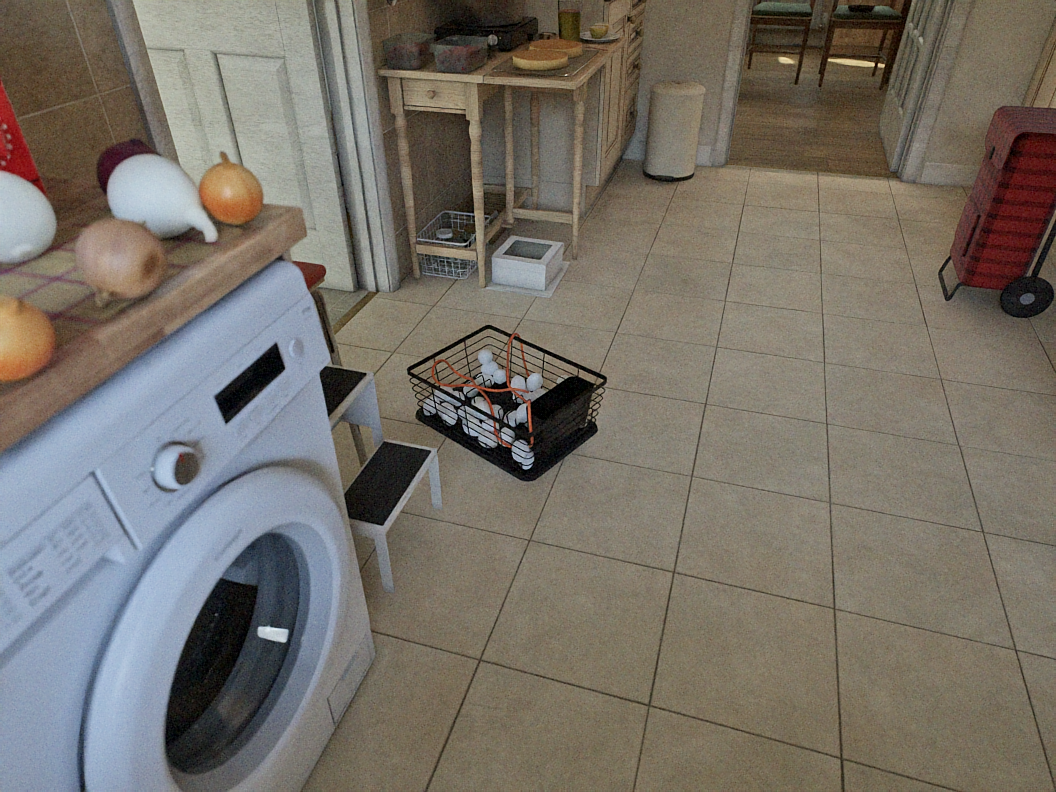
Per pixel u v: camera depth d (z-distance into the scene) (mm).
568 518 1753
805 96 5089
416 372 2277
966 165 3547
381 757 1280
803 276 2809
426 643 1468
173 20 2321
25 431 606
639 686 1388
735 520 1745
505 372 2179
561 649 1455
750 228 3197
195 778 875
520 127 3165
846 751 1286
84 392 656
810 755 1280
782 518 1750
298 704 1049
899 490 1828
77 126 1373
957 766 1266
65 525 649
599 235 3146
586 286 2753
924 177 3622
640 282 2777
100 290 686
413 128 2681
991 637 1477
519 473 1870
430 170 2881
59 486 641
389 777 1252
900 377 2240
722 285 2752
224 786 910
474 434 1941
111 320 688
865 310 2586
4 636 605
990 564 1633
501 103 3131
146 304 714
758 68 5836
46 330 594
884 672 1412
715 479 1864
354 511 1501
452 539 1699
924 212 3330
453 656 1443
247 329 853
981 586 1582
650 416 2084
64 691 699
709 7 3493
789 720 1333
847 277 2800
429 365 2309
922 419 2066
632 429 2035
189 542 776
